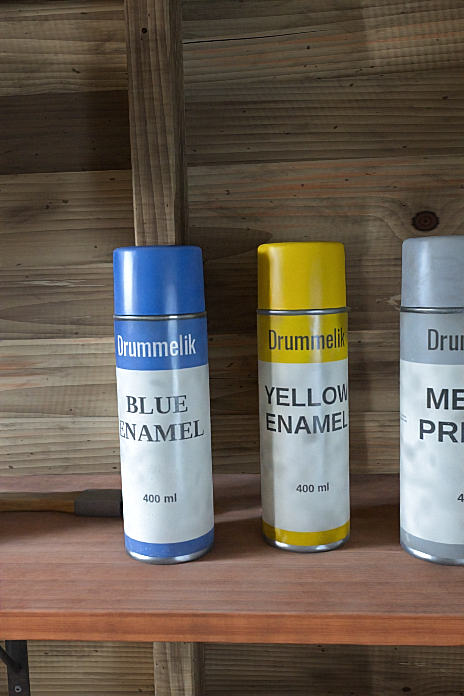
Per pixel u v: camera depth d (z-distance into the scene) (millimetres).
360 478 633
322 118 705
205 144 718
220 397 751
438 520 442
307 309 450
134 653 792
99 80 720
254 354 739
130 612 396
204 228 729
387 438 739
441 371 430
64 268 743
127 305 444
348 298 726
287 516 470
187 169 719
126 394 453
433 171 701
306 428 459
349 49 696
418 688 773
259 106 707
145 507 455
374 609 389
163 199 635
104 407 763
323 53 698
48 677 807
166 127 627
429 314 430
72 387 761
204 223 728
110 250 741
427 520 446
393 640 386
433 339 430
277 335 458
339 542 476
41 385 764
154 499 452
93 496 560
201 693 747
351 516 537
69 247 744
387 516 534
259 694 790
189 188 722
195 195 723
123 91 715
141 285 437
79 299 748
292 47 699
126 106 717
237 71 708
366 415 736
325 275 451
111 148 726
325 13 691
